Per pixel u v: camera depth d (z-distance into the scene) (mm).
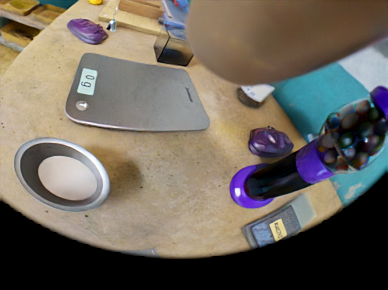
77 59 286
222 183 134
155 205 84
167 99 263
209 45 66
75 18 422
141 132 198
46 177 66
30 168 57
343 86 228
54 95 188
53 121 148
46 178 64
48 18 1045
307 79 332
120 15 519
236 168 165
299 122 292
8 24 1016
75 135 147
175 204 91
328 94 257
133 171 130
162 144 188
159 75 319
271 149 196
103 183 75
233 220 60
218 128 249
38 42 268
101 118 179
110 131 179
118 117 192
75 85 210
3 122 94
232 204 93
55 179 70
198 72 411
